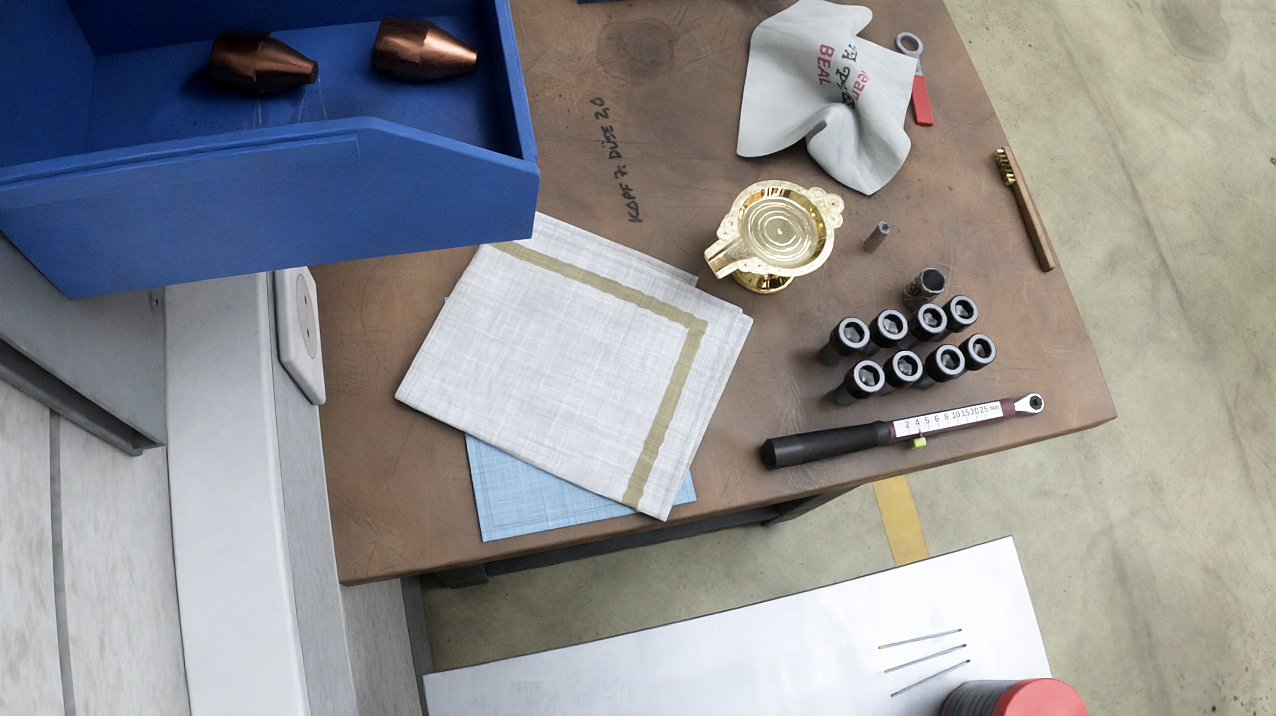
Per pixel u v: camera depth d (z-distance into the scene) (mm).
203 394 382
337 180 227
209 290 400
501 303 723
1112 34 2298
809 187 824
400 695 966
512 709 570
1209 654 1646
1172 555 1718
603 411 703
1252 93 2335
